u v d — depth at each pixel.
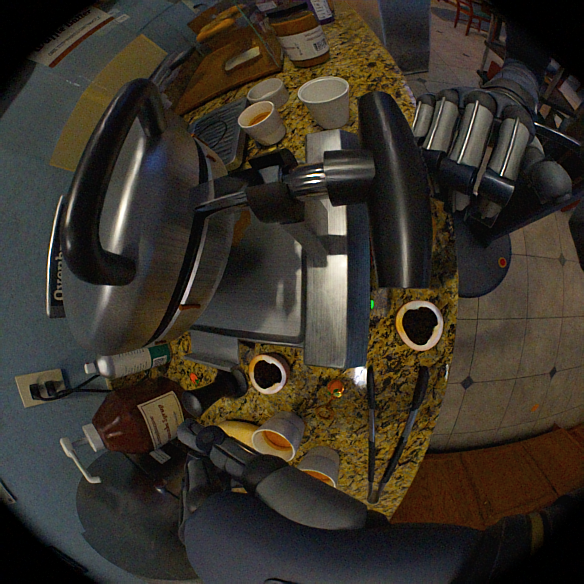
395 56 0.693
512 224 0.423
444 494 0.486
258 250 0.252
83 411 0.256
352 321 0.169
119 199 0.072
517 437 0.651
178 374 0.367
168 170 0.083
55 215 0.157
